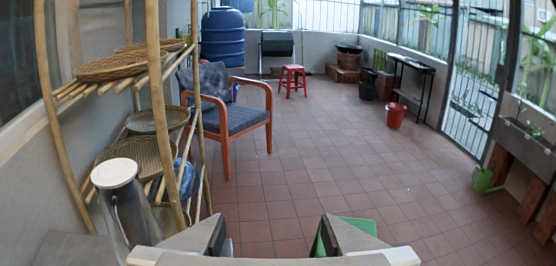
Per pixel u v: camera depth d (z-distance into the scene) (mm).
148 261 84
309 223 1834
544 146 1453
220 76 2550
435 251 1511
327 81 5191
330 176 2347
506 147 1819
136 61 944
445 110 3100
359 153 2712
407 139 3022
